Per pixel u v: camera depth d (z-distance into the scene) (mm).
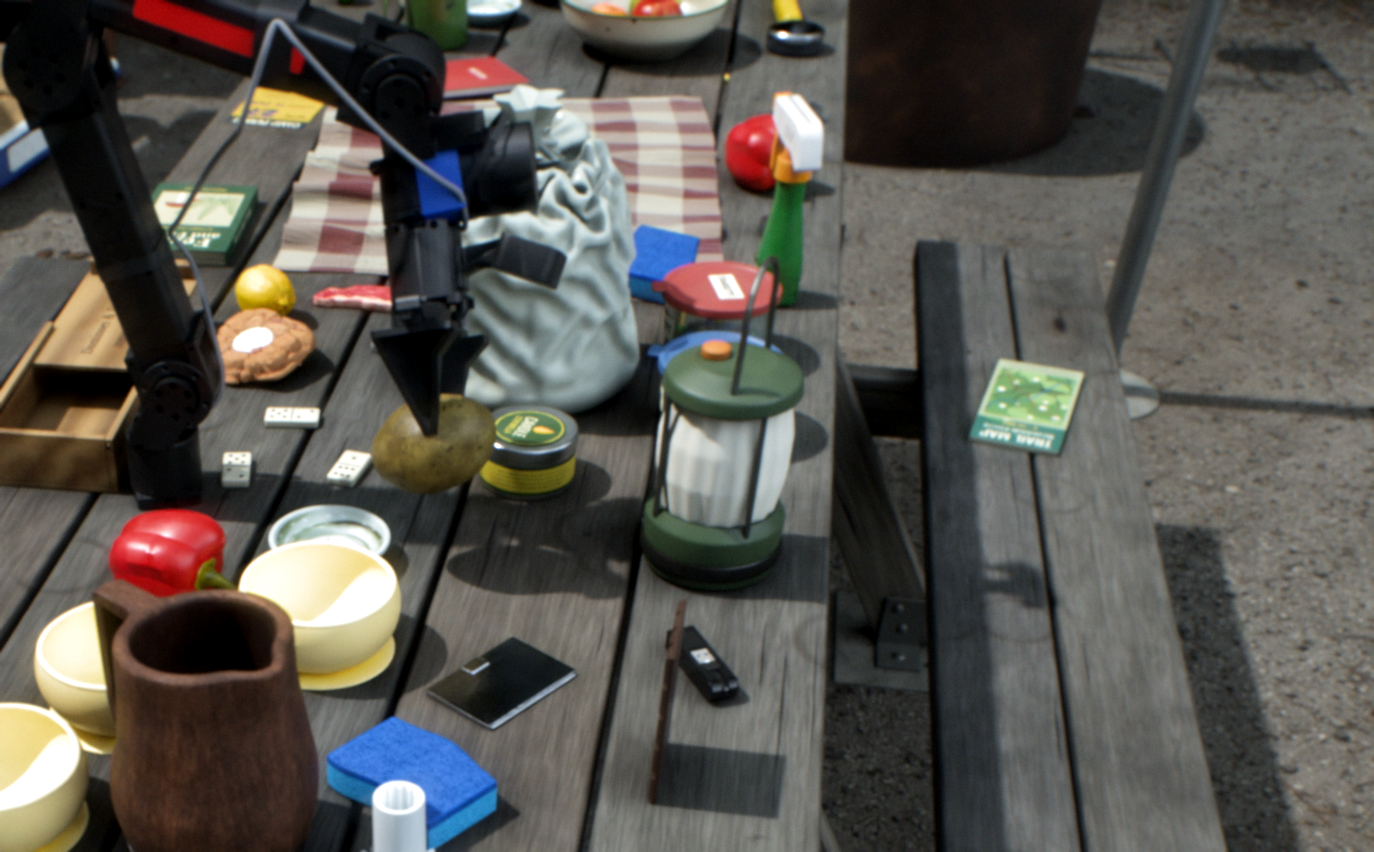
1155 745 1710
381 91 1228
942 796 1662
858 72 3884
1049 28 3816
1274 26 4655
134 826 1076
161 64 4614
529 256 1272
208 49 1232
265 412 1605
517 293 1497
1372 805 2306
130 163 1317
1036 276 2512
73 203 1316
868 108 3919
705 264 1665
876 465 2415
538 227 1464
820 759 1215
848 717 2469
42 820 1115
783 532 1434
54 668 1270
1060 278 2505
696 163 2029
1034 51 3836
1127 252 2979
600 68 2288
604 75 2309
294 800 1070
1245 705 2468
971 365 2312
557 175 1462
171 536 1322
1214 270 3543
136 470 1464
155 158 4114
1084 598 1902
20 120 3914
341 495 1492
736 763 1212
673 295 1614
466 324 1525
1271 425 3066
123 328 1380
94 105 1263
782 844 1149
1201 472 2951
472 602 1367
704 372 1279
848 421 2381
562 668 1292
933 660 1834
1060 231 3692
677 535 1346
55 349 1605
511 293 1496
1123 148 4043
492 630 1338
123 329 1381
